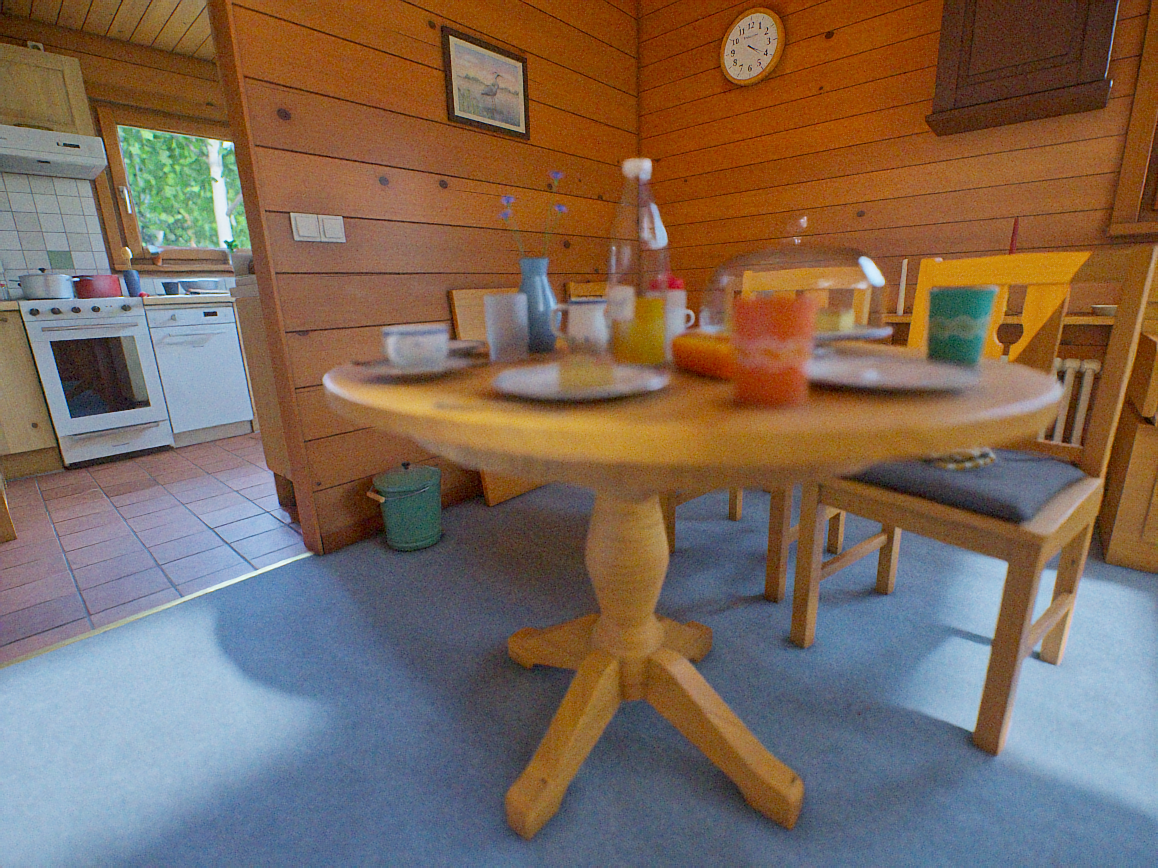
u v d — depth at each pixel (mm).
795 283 1623
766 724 1026
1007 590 873
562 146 2353
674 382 625
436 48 1841
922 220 2025
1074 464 1014
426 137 1862
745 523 1910
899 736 984
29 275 2642
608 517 890
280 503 2249
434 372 687
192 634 1374
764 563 1628
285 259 1580
